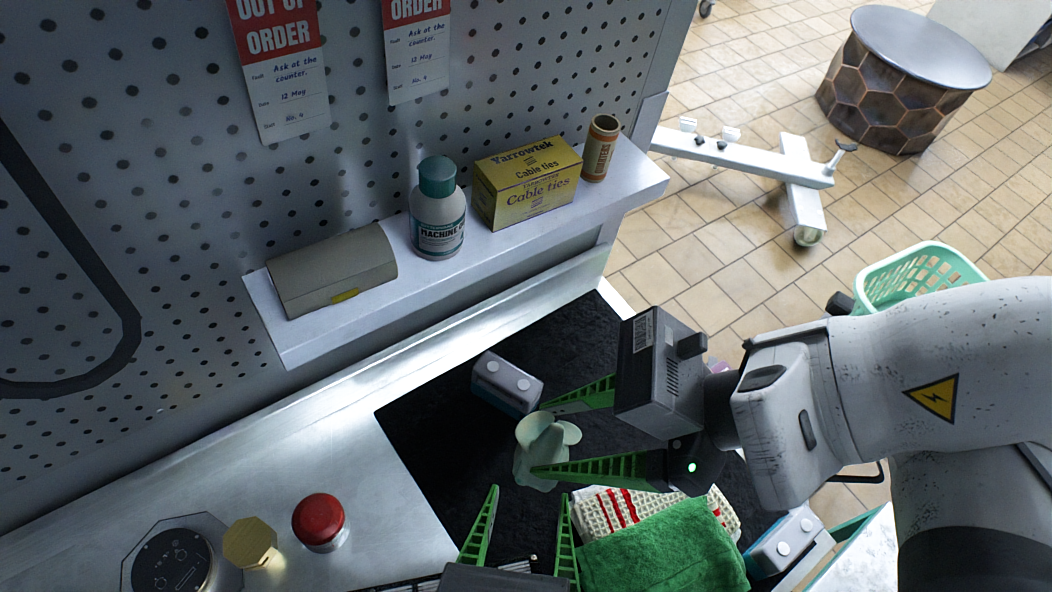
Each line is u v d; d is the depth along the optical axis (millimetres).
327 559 684
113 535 663
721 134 2793
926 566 274
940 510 289
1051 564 241
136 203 397
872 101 2767
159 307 478
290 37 365
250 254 499
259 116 394
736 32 3445
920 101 2651
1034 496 270
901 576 292
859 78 2773
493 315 867
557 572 369
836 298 337
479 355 874
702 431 358
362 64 428
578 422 831
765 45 3401
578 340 912
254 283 509
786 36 3515
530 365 876
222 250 477
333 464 754
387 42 412
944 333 275
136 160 374
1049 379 247
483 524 401
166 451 670
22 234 360
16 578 619
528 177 546
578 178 589
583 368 884
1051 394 248
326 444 768
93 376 429
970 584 251
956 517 279
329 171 486
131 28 315
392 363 791
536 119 598
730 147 2411
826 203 2598
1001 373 256
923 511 298
